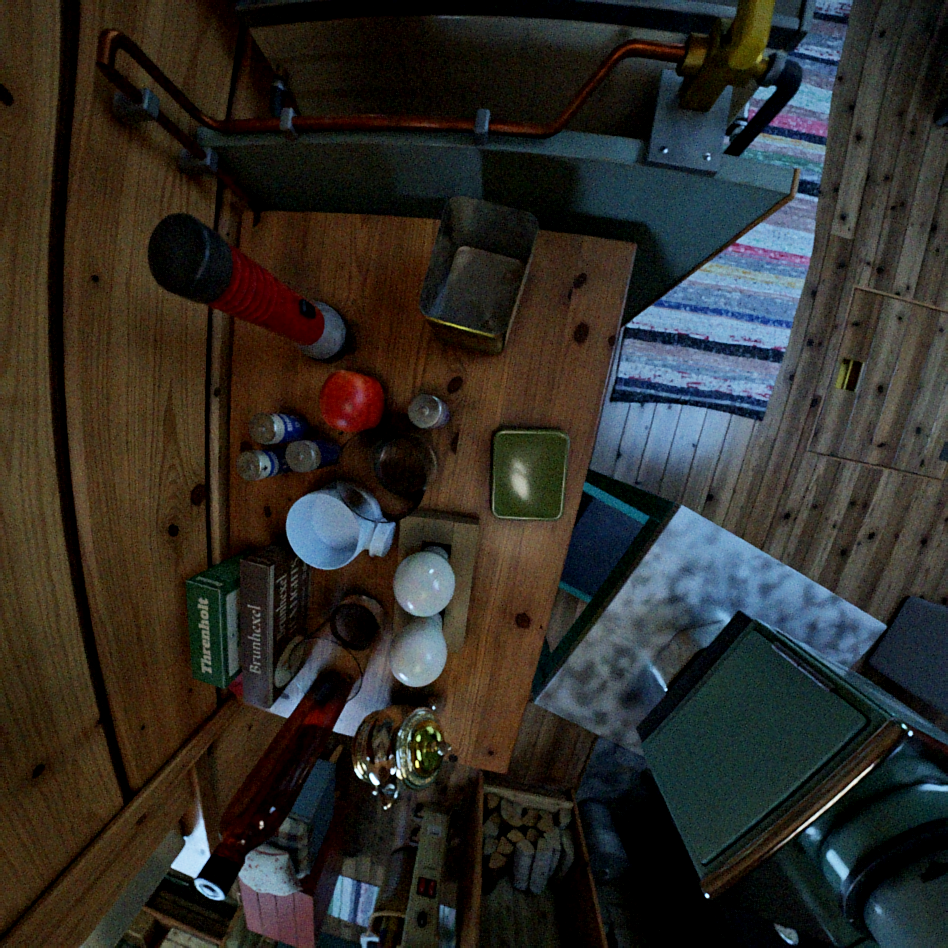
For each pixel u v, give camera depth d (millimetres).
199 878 204
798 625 419
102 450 242
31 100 149
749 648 331
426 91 291
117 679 278
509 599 358
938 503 961
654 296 417
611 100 270
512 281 292
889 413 933
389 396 330
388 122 223
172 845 410
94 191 195
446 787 1457
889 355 901
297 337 264
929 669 902
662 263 339
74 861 236
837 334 913
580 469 321
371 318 317
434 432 332
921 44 718
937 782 194
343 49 254
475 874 1046
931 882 161
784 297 911
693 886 906
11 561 190
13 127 145
